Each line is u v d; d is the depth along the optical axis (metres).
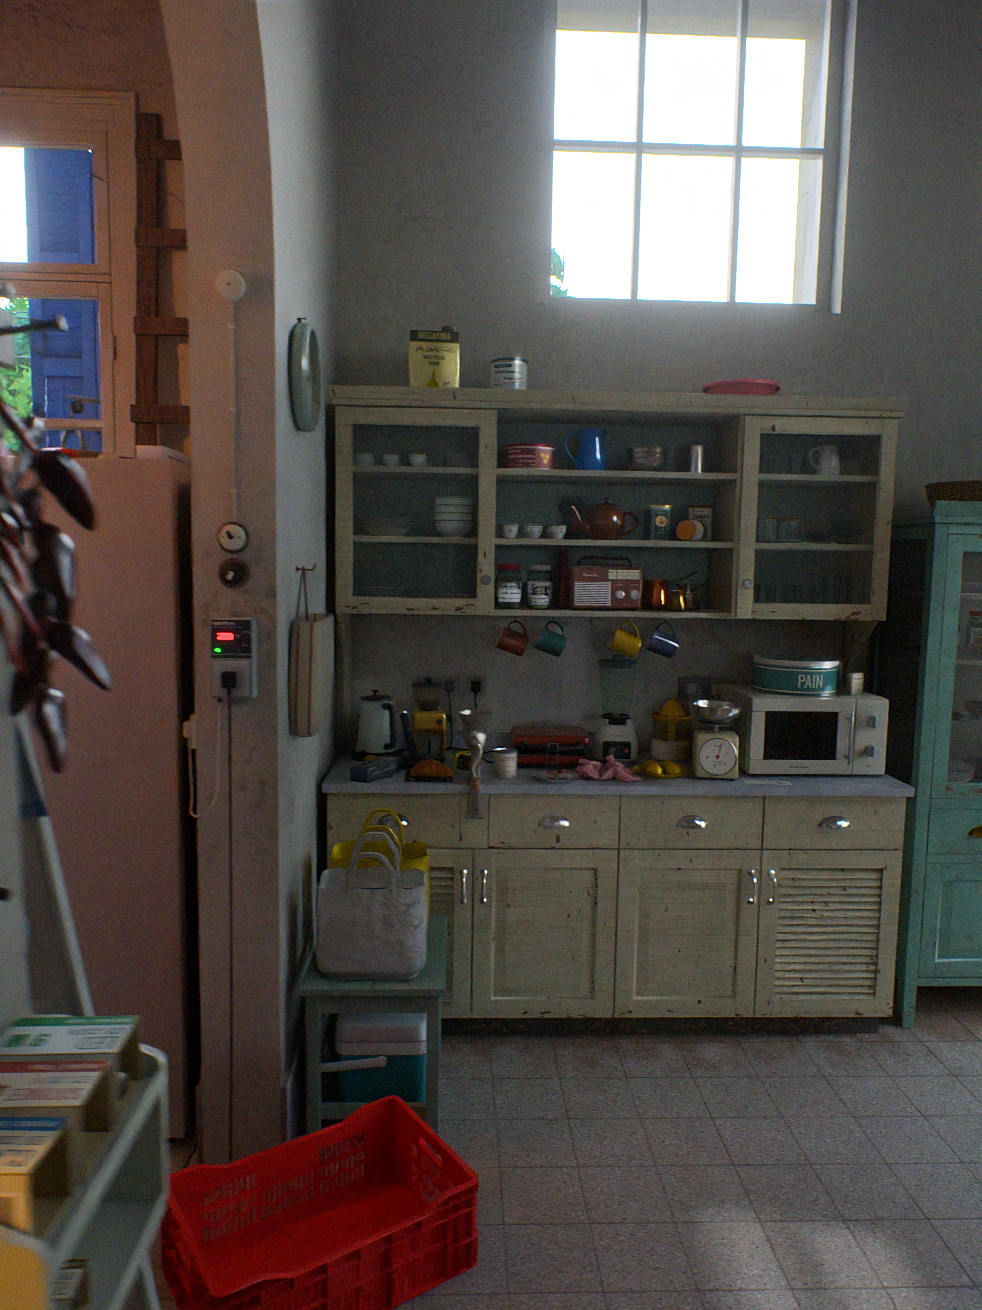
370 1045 2.440
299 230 2.455
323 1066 2.430
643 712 3.428
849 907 2.979
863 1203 2.266
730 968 2.990
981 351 3.334
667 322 3.281
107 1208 0.899
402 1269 1.929
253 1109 2.337
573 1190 2.297
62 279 3.178
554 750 3.012
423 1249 1.954
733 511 3.085
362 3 3.130
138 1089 0.878
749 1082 2.793
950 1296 1.980
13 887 0.890
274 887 2.278
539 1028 3.055
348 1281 1.854
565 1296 1.963
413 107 3.172
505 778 2.942
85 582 2.260
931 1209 2.249
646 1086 2.762
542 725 3.419
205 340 2.134
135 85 3.130
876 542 3.070
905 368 3.330
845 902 2.986
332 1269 1.825
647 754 3.368
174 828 2.334
